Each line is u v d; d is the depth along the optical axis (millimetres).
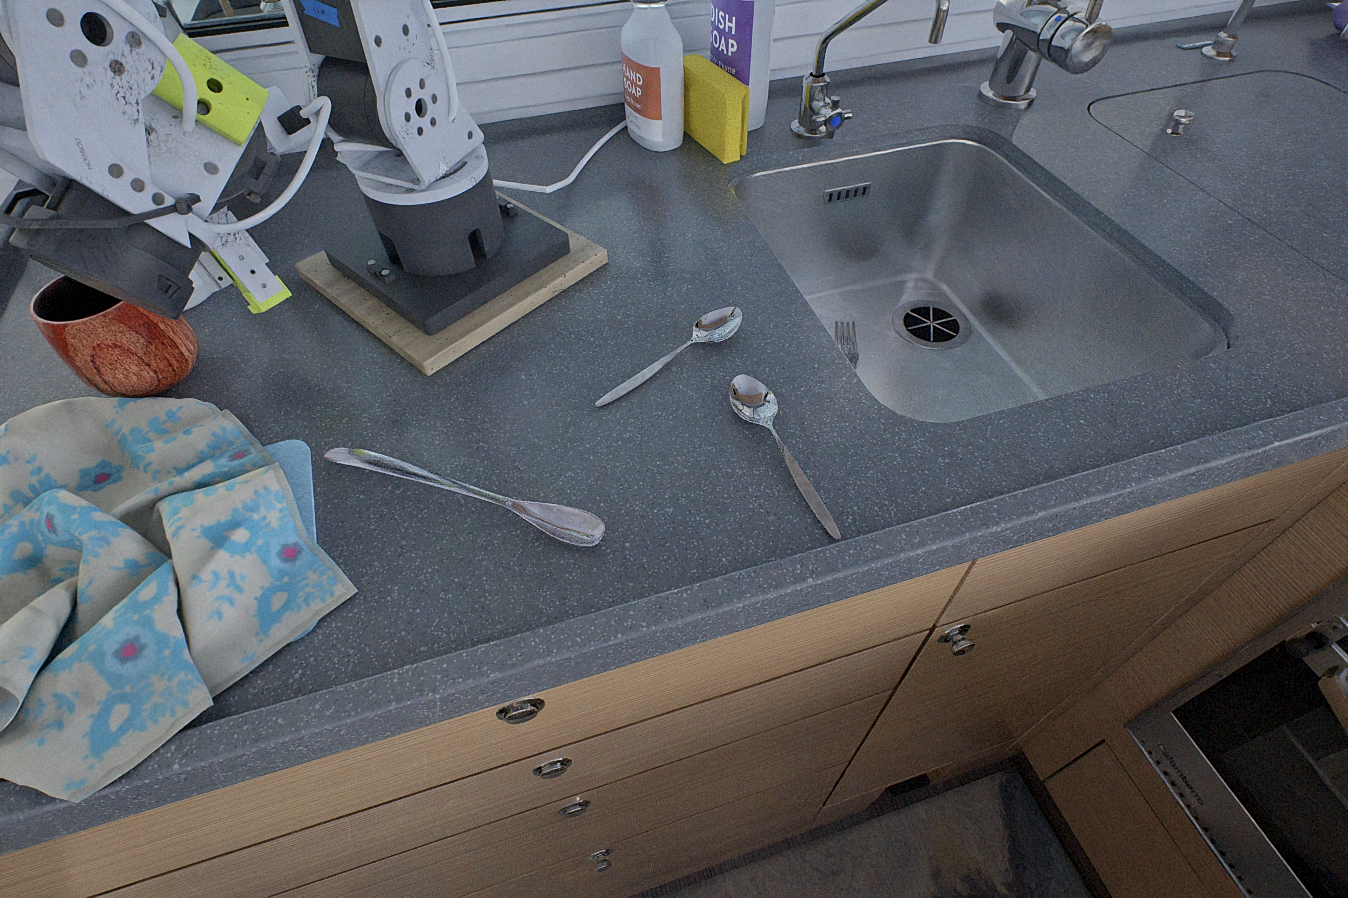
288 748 326
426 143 454
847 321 804
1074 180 651
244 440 452
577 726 452
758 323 525
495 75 706
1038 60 721
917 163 743
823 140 709
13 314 546
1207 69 806
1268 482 507
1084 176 656
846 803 1008
